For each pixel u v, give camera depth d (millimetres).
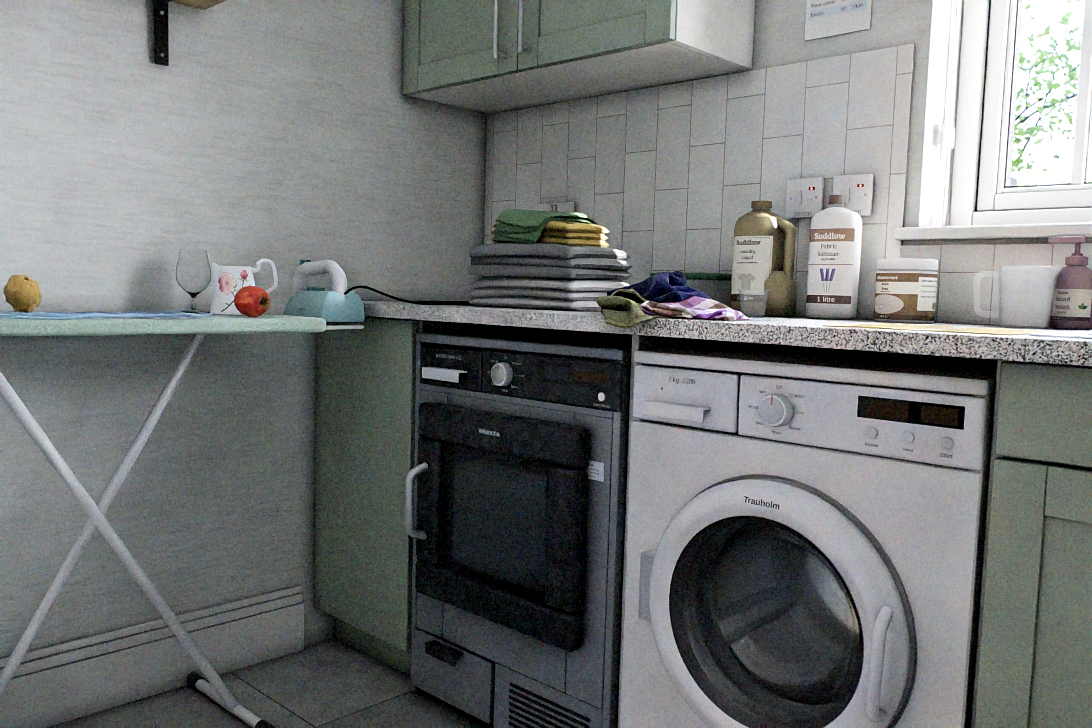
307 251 2283
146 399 2018
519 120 2582
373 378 2146
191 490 2111
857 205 1884
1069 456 1132
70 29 1845
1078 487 1126
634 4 1899
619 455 1638
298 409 2300
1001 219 1865
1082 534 1130
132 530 2018
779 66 2013
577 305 1887
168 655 2083
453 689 1985
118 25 1912
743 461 1457
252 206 2165
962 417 1214
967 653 1228
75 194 1877
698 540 1486
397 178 2466
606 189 2371
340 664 2263
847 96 1908
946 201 1921
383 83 2408
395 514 2108
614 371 1629
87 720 1939
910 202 1834
